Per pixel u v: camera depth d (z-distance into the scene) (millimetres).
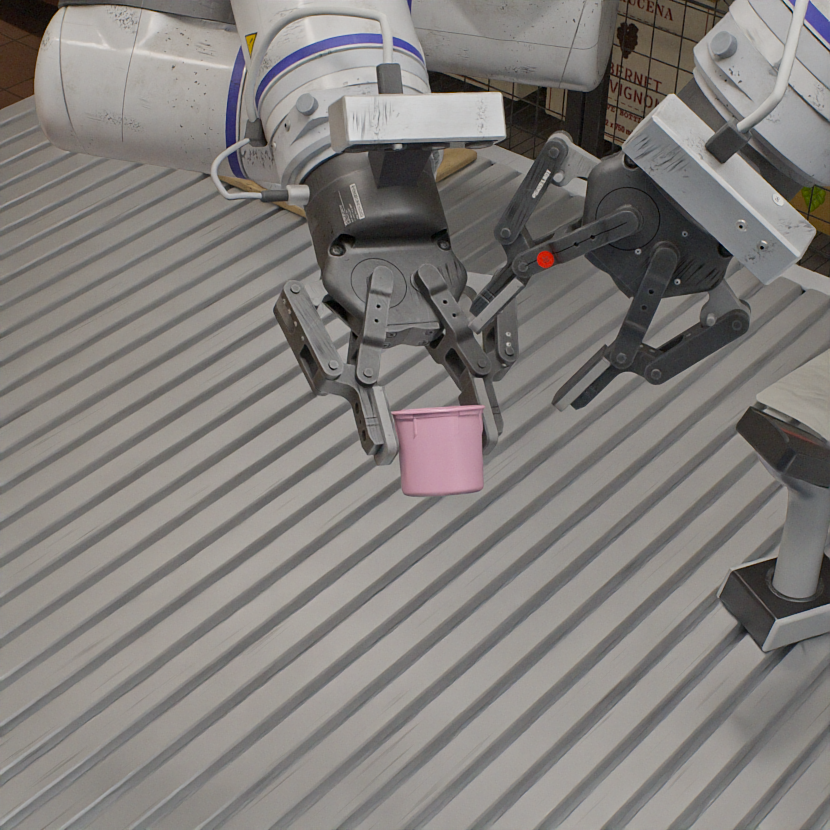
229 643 1330
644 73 3171
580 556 1420
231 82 1176
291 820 1216
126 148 1216
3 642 1333
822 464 1262
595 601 1390
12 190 1837
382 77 972
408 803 1215
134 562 1397
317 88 1028
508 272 944
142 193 1840
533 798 1222
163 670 1306
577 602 1377
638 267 925
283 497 1465
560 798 1222
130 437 1521
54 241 1762
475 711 1297
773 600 1346
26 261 1732
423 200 1020
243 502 1458
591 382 950
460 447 970
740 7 868
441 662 1321
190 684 1303
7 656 1313
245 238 1778
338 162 1023
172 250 1756
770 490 1500
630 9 3135
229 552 1410
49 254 1746
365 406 984
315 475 1488
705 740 1269
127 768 1232
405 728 1269
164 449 1509
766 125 854
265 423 1546
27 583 1382
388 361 1620
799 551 1327
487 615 1362
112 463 1493
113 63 1190
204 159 1205
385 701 1289
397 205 1010
